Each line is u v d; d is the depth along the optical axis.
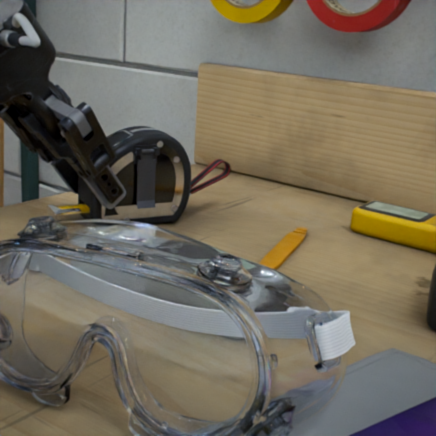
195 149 0.847
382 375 0.380
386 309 0.472
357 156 0.720
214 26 0.843
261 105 0.778
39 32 0.504
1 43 0.475
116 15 0.934
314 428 0.328
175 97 0.901
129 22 0.923
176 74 0.899
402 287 0.511
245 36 0.819
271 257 0.544
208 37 0.851
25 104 0.519
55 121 0.518
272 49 0.801
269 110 0.773
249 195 0.729
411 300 0.489
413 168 0.687
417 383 0.374
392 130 0.692
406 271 0.544
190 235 0.594
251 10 0.738
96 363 0.379
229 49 0.836
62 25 1.000
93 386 0.357
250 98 0.785
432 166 0.675
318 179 0.753
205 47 0.857
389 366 0.390
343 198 0.741
